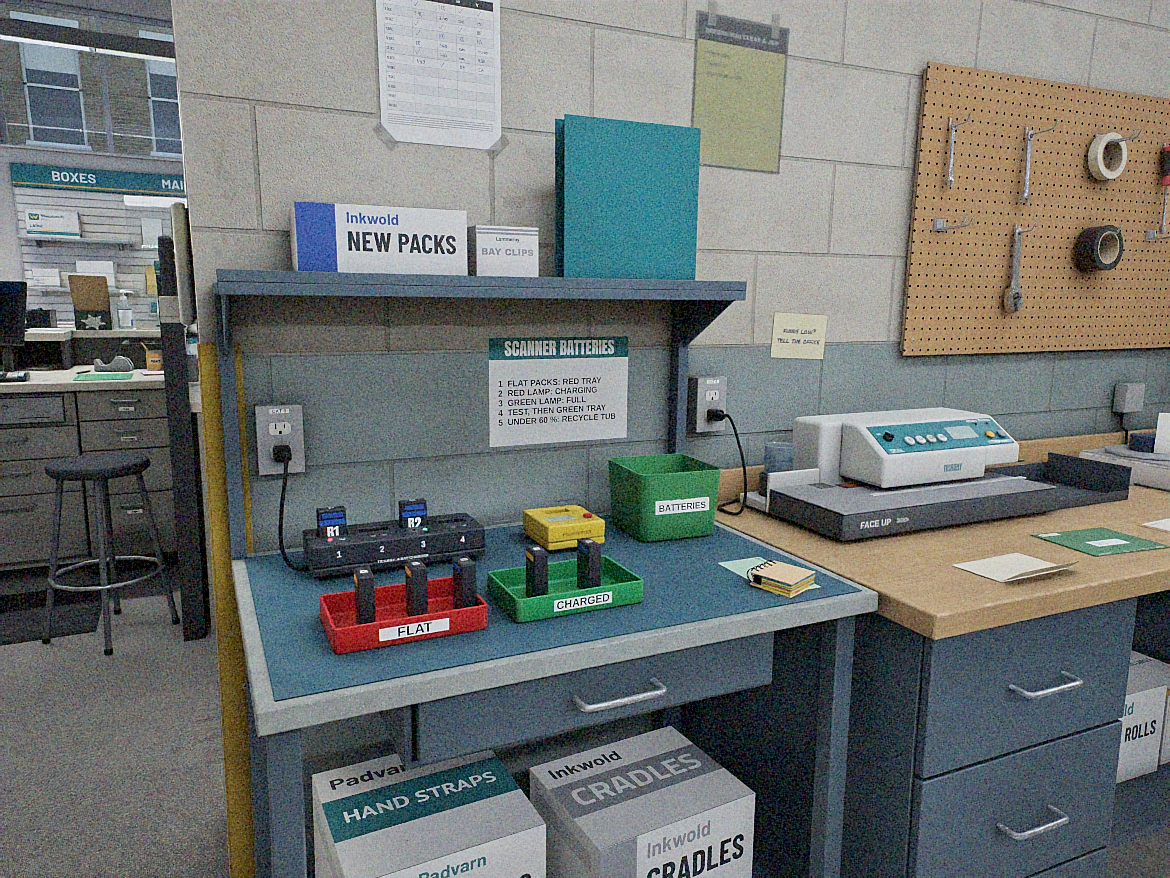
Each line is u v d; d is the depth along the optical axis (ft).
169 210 27.364
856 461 5.604
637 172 4.863
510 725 3.459
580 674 3.568
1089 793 4.774
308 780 5.072
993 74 6.457
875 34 6.006
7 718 8.461
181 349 9.729
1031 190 6.841
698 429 5.744
